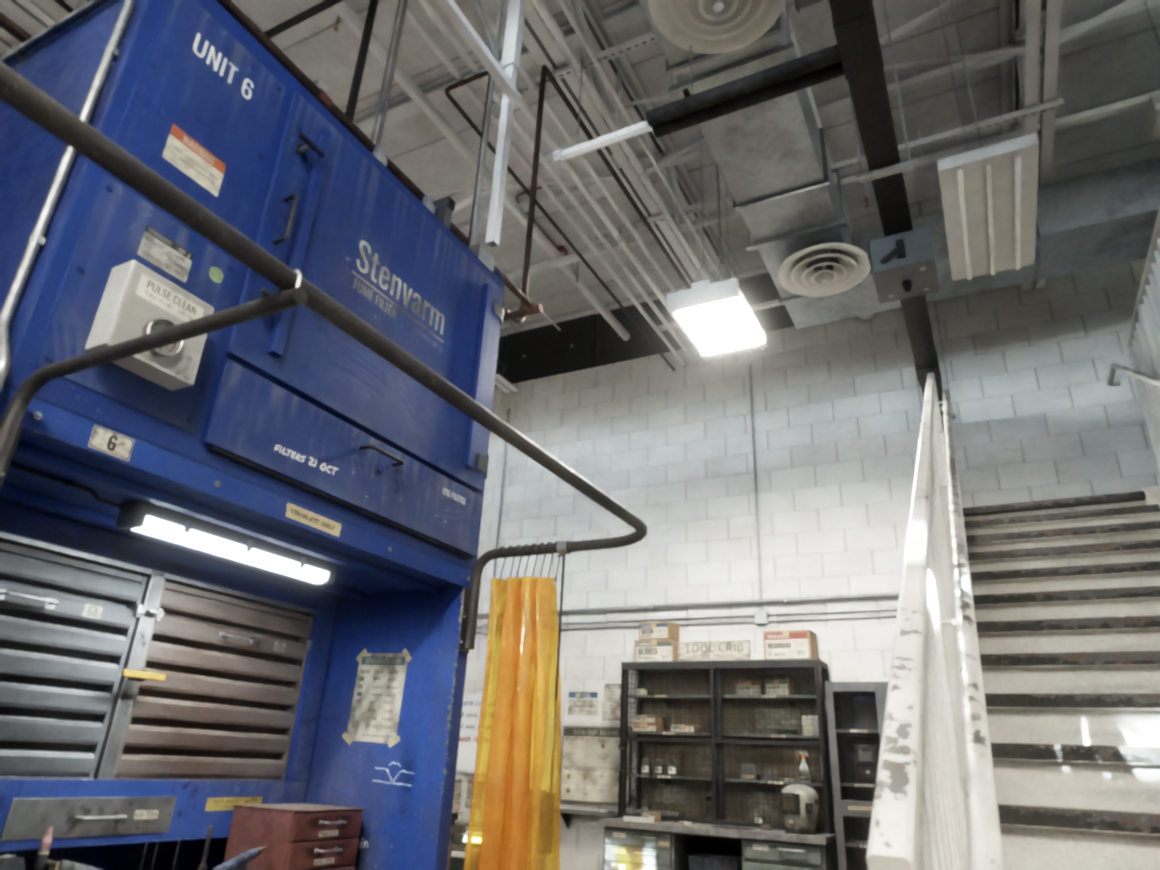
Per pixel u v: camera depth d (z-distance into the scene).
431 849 2.261
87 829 1.926
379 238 2.395
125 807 2.016
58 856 2.283
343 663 2.677
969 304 6.811
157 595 2.184
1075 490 5.894
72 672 1.966
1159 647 3.079
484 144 3.395
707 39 3.709
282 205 2.052
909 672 1.103
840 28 3.019
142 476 1.664
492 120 5.006
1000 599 3.617
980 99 5.887
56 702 1.923
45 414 1.457
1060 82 5.714
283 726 2.518
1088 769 2.358
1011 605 3.624
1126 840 2.039
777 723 6.240
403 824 2.338
